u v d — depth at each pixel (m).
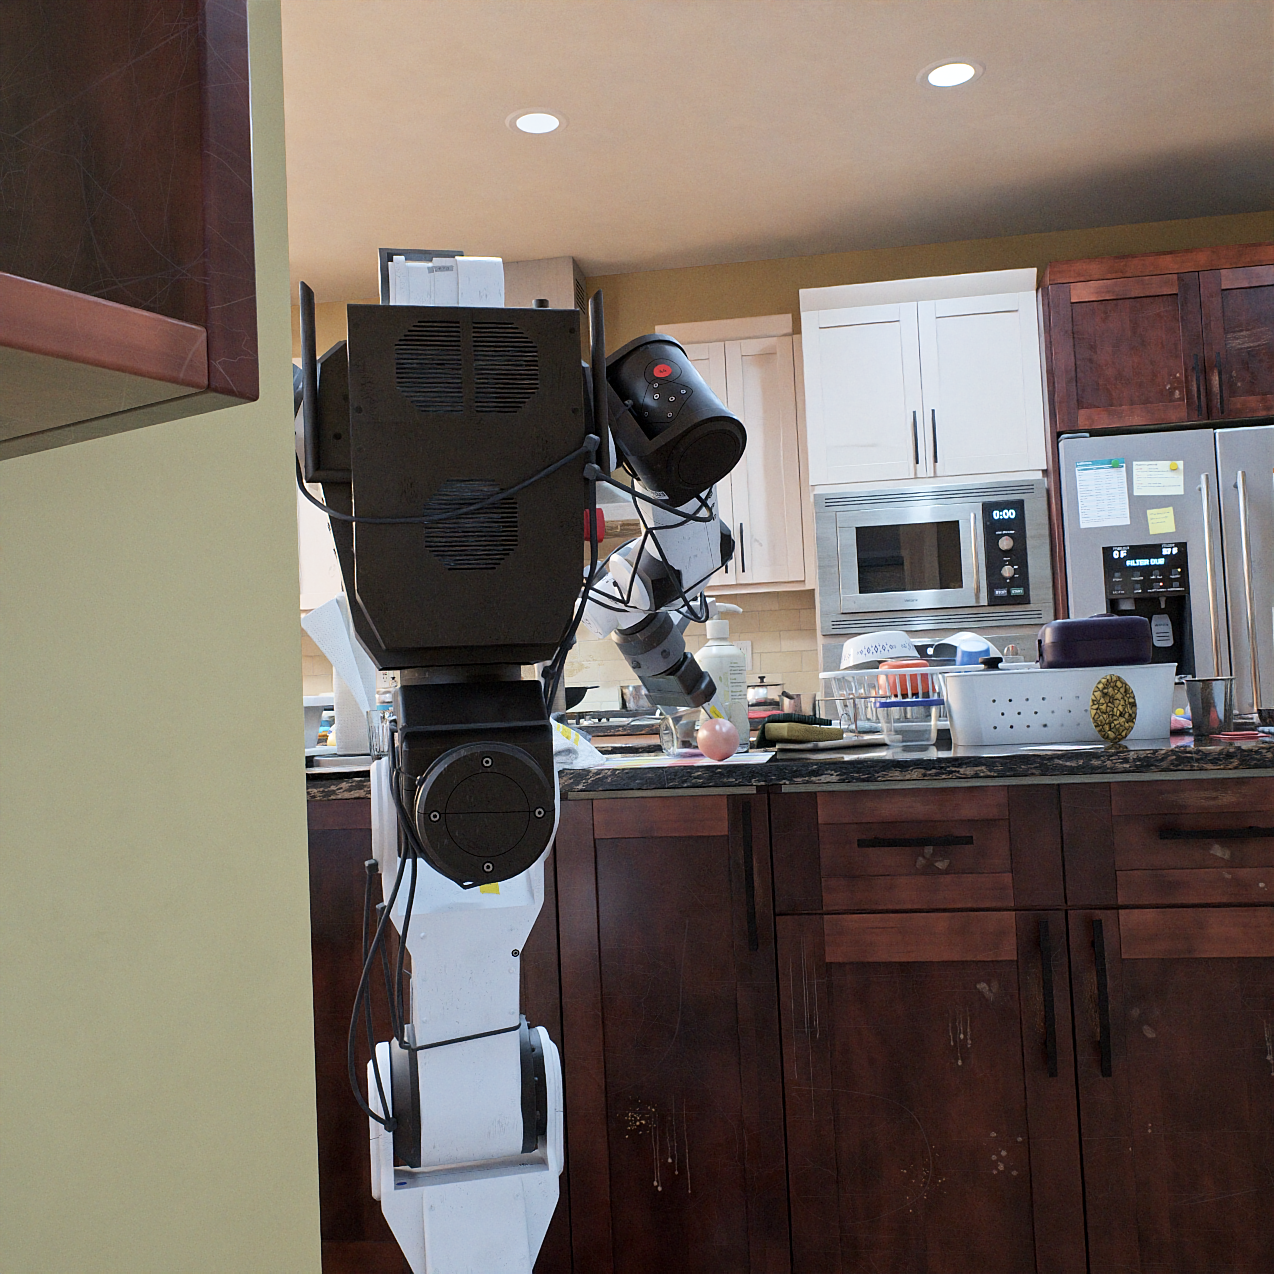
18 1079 0.518
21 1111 0.518
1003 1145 1.664
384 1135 1.286
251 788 0.629
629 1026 1.747
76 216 0.381
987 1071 1.671
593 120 3.716
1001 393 4.234
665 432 1.224
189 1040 0.588
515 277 4.869
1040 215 4.643
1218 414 4.006
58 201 0.386
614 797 1.771
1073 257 4.802
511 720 1.112
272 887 0.636
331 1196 2.039
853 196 4.382
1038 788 1.669
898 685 2.202
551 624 1.120
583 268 4.990
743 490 4.626
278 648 0.649
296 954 0.646
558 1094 1.338
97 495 0.566
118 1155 0.554
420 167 3.986
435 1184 1.301
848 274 4.930
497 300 1.266
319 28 3.147
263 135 0.664
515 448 1.083
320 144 3.792
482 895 1.279
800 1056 1.702
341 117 3.625
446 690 1.130
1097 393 4.073
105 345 0.320
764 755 1.892
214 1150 0.596
